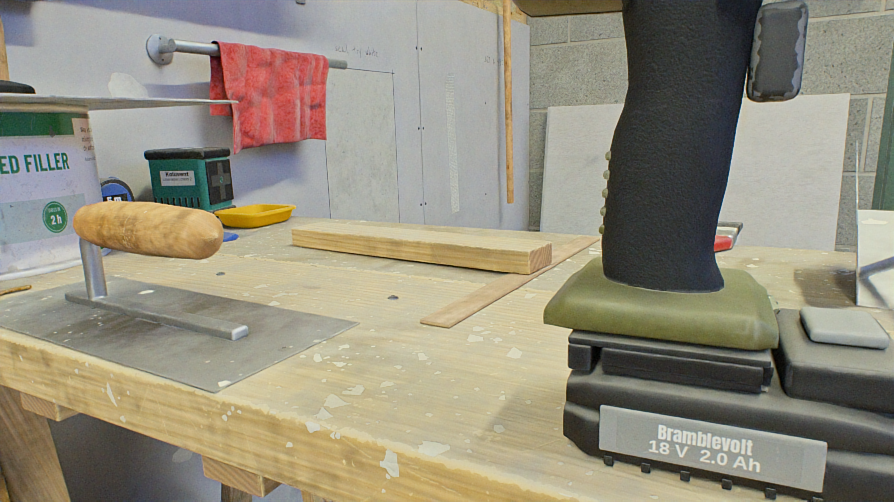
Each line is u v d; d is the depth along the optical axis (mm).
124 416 321
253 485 295
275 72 991
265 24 1049
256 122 955
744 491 196
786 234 1789
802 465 184
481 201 1898
